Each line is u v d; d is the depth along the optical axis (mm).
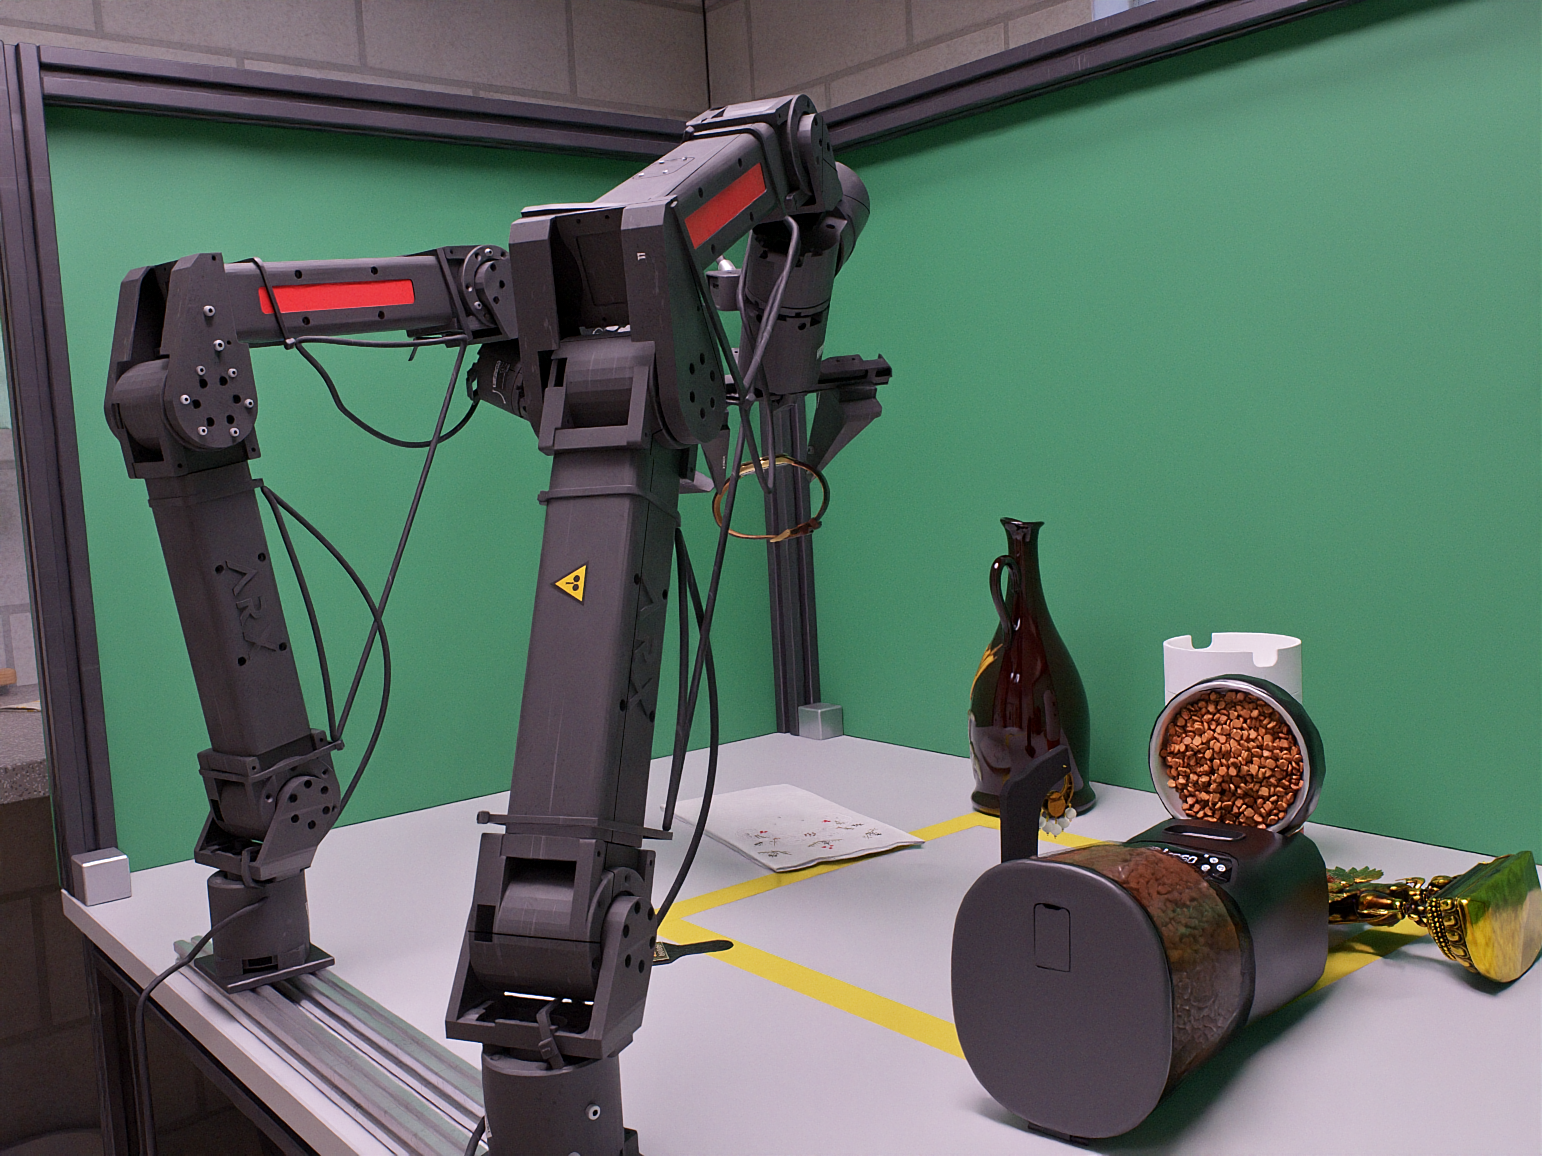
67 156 1207
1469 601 1088
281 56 2226
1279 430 1198
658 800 1415
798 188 866
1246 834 825
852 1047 814
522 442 1487
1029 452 1414
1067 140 1339
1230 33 1180
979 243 1437
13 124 1153
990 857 1163
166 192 1257
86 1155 2018
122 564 1246
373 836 1338
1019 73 1327
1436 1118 695
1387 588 1138
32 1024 2039
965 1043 722
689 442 698
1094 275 1330
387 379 1392
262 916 911
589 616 661
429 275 1008
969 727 1310
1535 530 1045
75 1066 2078
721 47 2734
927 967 930
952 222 1463
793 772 1503
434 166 1414
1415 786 1136
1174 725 882
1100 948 672
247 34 2190
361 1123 749
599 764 640
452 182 1426
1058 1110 690
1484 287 1056
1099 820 1255
